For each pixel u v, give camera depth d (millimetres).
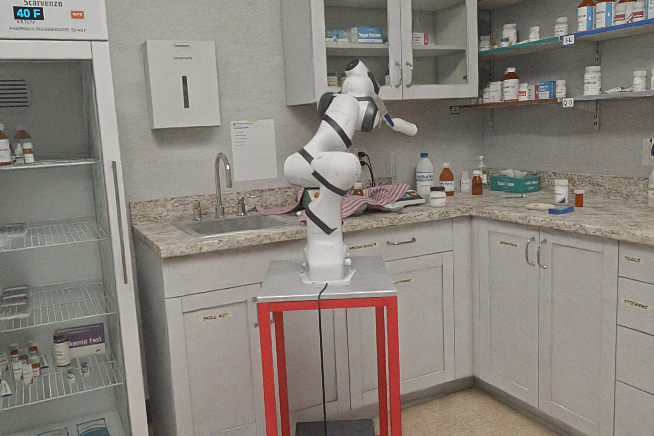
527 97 2895
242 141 2788
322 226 1824
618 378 2071
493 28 3261
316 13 2528
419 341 2639
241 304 2240
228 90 2732
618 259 2022
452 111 3255
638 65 2526
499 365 2627
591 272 2132
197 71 2550
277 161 2880
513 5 3113
